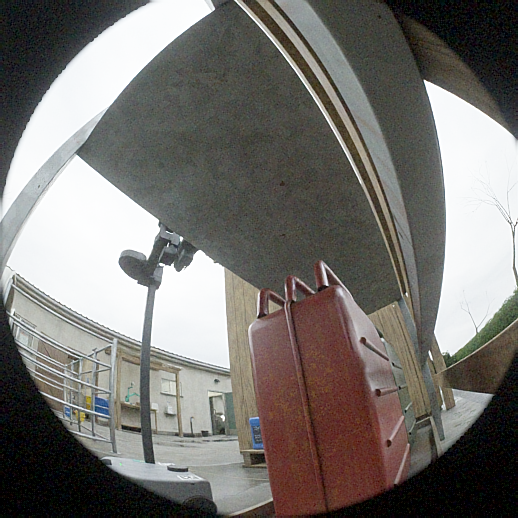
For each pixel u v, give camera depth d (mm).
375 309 1033
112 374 1458
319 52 65
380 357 395
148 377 753
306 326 324
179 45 253
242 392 2274
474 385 273
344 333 288
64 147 284
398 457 219
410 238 116
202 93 326
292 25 308
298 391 278
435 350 1347
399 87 56
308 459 212
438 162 78
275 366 317
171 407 6383
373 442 187
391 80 54
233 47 273
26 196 197
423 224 106
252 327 377
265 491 581
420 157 77
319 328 311
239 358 2536
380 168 103
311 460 209
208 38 254
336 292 329
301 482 192
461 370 377
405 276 1074
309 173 473
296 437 239
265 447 251
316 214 558
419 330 297
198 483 377
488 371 196
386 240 1261
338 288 336
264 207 524
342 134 775
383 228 1172
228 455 1784
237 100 346
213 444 3212
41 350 3544
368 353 307
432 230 111
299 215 554
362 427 206
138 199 455
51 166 251
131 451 1279
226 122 373
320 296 339
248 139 404
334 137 417
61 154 275
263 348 344
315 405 254
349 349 273
